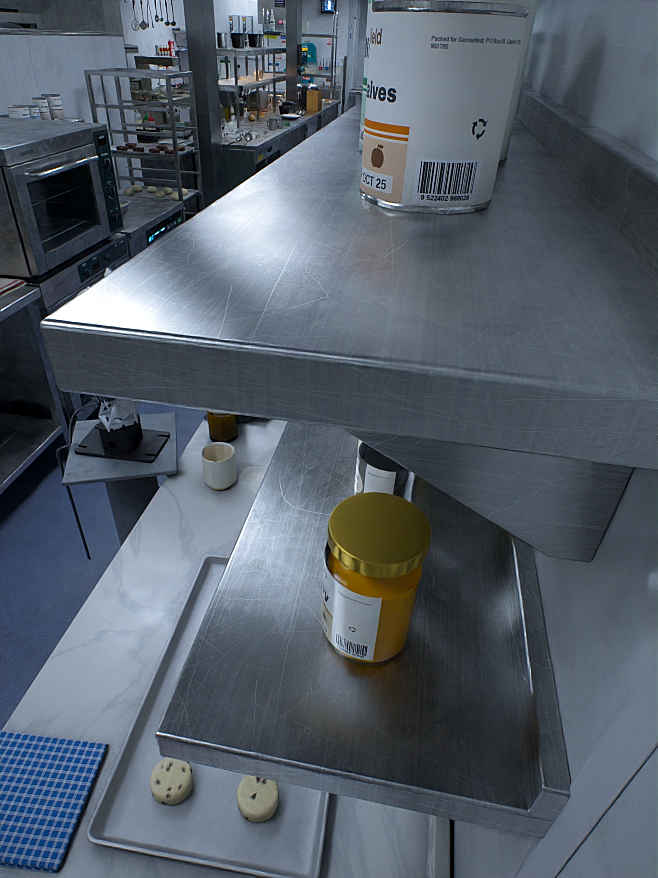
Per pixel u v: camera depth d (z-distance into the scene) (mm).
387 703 456
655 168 346
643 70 423
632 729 298
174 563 1189
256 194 425
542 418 214
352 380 220
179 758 444
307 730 437
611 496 358
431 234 354
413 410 222
